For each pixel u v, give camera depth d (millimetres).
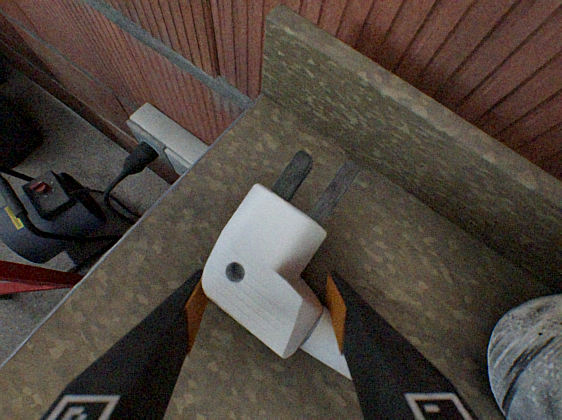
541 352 125
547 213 141
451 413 65
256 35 232
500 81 152
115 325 151
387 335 93
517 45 135
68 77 724
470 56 151
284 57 166
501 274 183
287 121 202
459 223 186
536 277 182
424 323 169
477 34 142
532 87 145
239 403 146
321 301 166
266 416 145
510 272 185
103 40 417
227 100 337
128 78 475
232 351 153
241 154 190
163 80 398
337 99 166
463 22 141
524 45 134
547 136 159
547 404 118
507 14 129
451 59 158
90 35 432
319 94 172
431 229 188
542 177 137
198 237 170
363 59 148
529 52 135
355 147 190
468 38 145
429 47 160
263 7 206
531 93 147
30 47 723
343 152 199
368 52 185
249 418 144
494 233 174
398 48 171
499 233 171
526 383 128
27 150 1030
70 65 623
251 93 300
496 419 156
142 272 161
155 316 100
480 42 144
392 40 170
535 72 139
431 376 76
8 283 733
